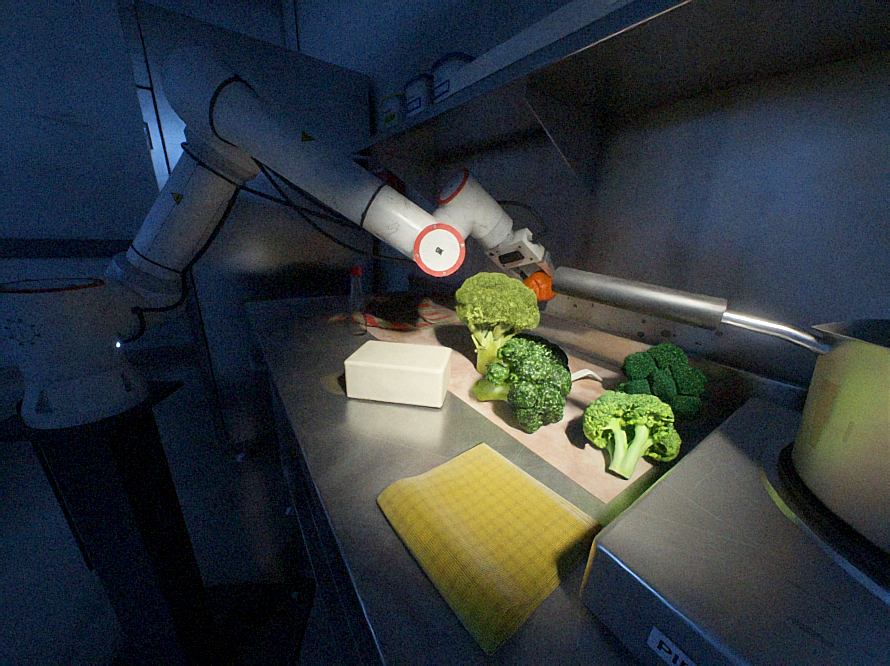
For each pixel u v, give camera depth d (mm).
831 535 214
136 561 617
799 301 469
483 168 956
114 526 585
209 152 521
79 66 2014
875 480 198
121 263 570
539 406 406
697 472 275
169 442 1714
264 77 1207
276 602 1008
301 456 392
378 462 374
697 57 415
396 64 1262
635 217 634
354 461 374
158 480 639
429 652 209
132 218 2344
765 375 502
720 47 391
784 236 472
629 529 218
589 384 597
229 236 1288
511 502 320
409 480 328
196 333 1321
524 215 857
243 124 414
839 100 414
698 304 262
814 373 242
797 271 466
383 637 215
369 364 483
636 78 477
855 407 211
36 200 2071
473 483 342
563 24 425
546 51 450
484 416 478
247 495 1409
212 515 1306
